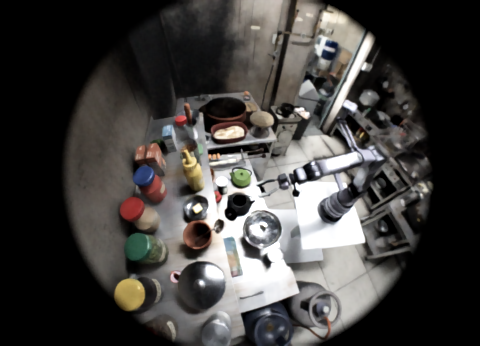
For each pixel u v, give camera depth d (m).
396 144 1.756
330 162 0.489
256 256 0.830
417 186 1.260
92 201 0.278
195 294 0.285
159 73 0.969
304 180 0.497
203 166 0.623
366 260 1.530
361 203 2.017
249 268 0.787
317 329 1.110
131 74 0.529
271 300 0.629
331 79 2.888
